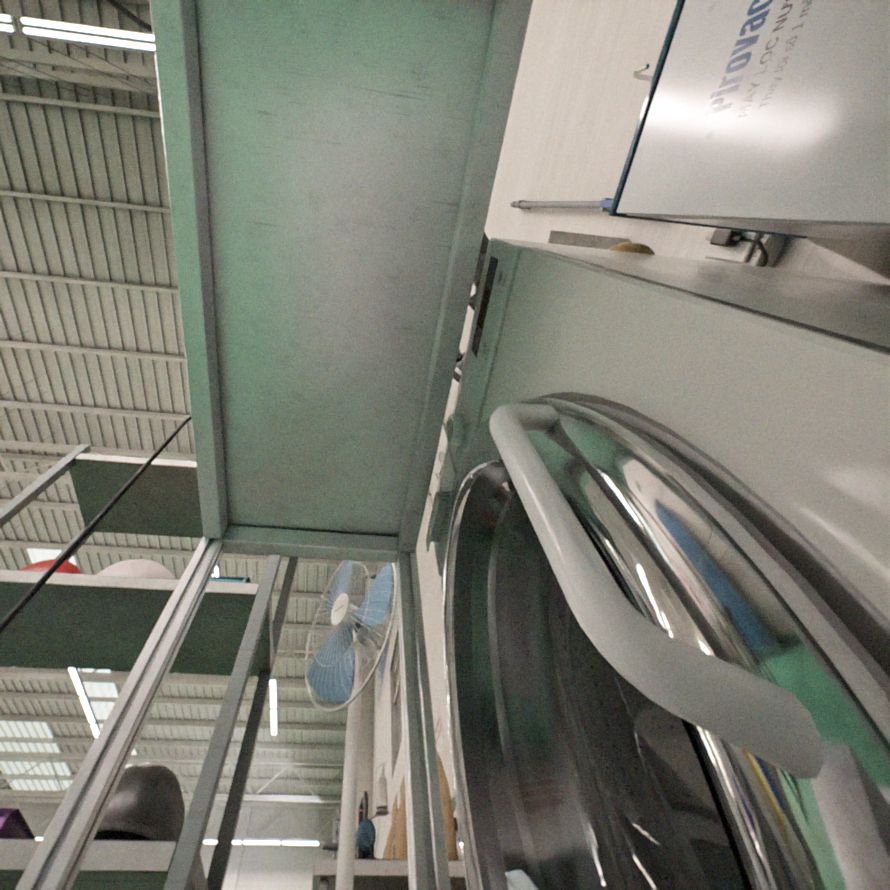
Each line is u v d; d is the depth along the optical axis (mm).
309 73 444
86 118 4891
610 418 211
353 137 471
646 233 942
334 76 446
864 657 103
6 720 10287
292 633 9240
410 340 581
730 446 155
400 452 666
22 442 6660
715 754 108
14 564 8069
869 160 273
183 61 406
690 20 452
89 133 4958
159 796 666
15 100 4746
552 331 315
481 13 425
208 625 966
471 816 298
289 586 1282
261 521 726
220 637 987
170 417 6535
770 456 140
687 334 181
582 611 114
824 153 301
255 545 698
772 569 121
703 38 430
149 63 4672
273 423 637
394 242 523
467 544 399
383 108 459
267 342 578
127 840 606
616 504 162
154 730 10863
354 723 840
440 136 472
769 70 352
